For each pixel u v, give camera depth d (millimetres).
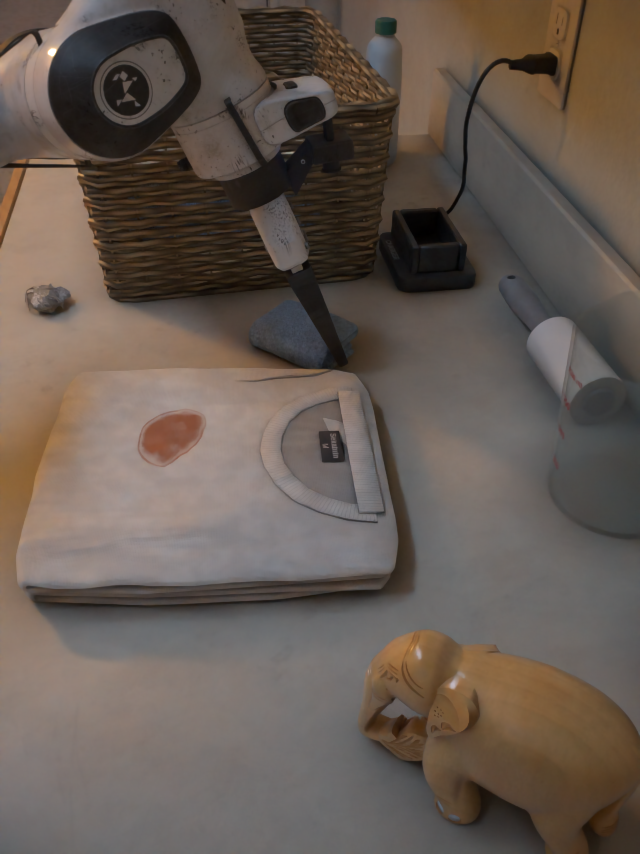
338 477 615
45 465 625
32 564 548
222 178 669
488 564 592
